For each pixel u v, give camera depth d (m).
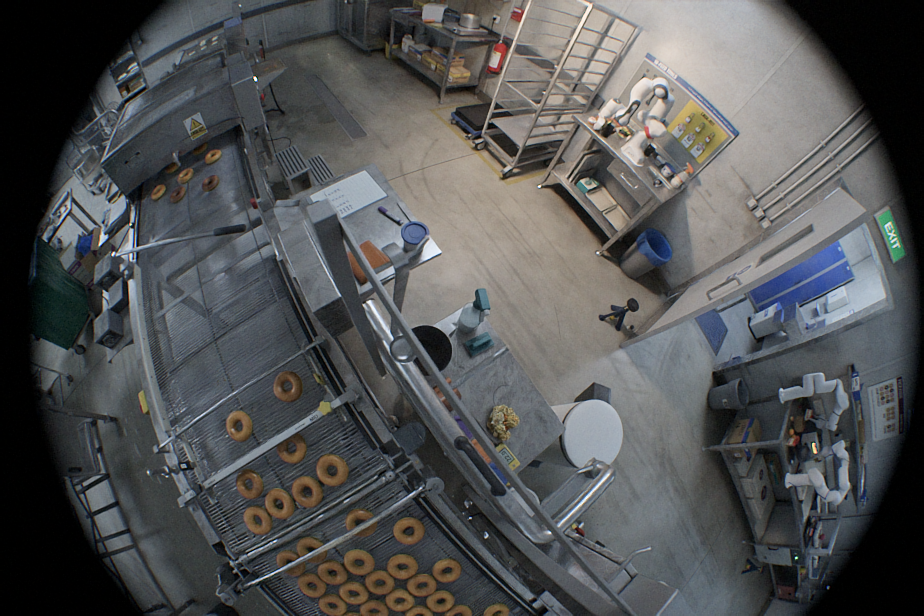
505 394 0.991
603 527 1.688
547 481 1.741
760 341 2.901
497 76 2.694
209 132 0.771
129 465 0.941
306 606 0.535
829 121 0.586
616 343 2.250
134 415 1.096
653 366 2.274
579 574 0.440
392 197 1.191
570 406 1.322
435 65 2.682
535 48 2.107
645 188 1.771
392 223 1.144
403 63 3.179
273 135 2.205
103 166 0.404
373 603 0.554
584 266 2.446
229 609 0.803
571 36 1.692
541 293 2.231
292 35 2.862
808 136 0.798
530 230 2.435
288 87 2.541
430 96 2.915
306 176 2.115
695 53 1.120
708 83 1.210
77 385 0.864
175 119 0.583
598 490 0.632
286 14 2.395
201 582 0.836
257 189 0.860
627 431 2.002
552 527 0.203
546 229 2.487
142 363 0.547
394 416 1.670
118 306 0.583
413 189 2.303
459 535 0.710
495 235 2.322
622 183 1.918
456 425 0.623
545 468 1.771
